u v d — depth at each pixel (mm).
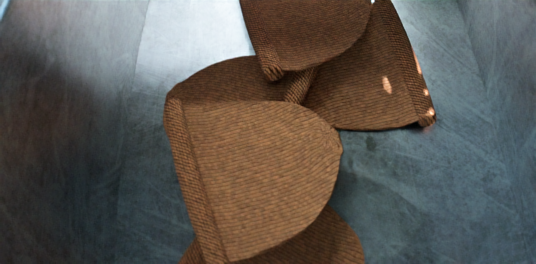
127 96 602
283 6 700
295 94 578
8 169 293
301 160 502
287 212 455
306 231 490
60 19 435
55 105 401
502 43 553
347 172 548
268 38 619
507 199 515
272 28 652
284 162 499
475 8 648
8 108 314
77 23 475
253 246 422
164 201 511
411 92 602
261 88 610
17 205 291
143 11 707
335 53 623
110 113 537
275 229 439
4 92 312
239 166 489
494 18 575
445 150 566
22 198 302
